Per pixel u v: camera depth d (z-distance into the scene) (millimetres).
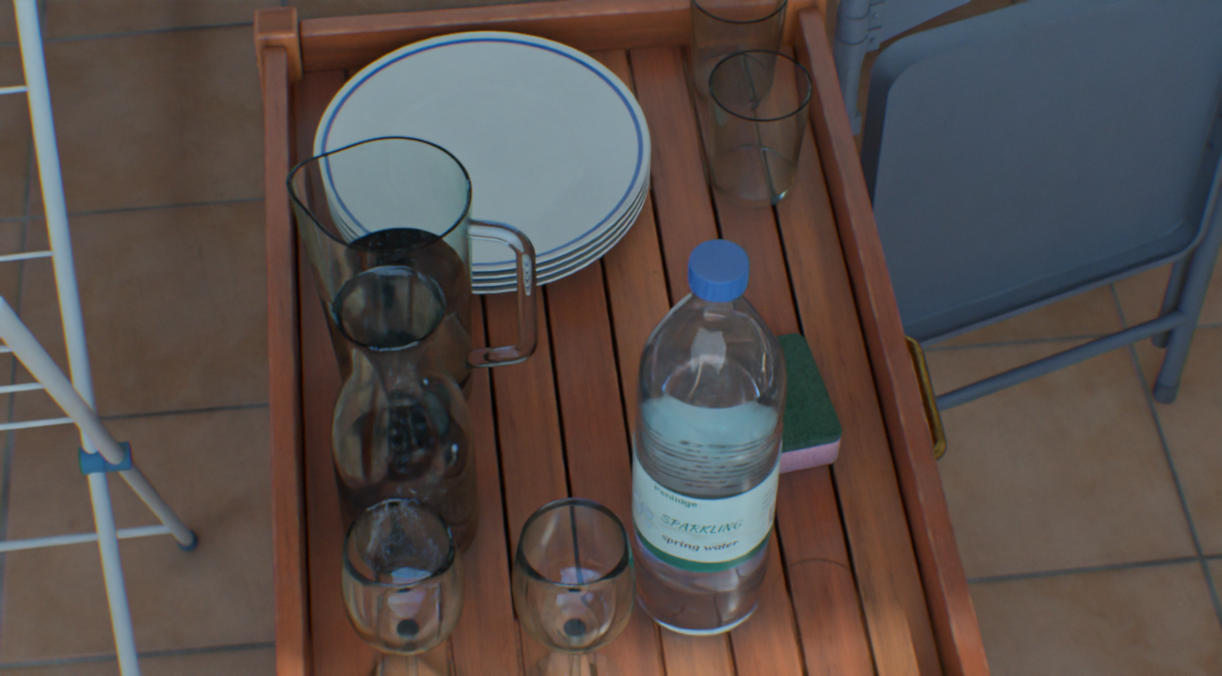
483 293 1777
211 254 2700
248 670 2327
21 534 2433
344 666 1446
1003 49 2026
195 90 2883
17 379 2573
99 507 1870
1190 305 2442
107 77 2897
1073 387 2583
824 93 1734
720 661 1452
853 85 1938
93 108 2860
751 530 1381
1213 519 2464
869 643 1469
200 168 2793
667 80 1799
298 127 1761
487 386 1596
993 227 2219
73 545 2425
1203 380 2592
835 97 1731
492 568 1497
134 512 2455
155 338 2615
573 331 1630
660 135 1759
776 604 1481
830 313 1643
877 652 1457
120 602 1904
